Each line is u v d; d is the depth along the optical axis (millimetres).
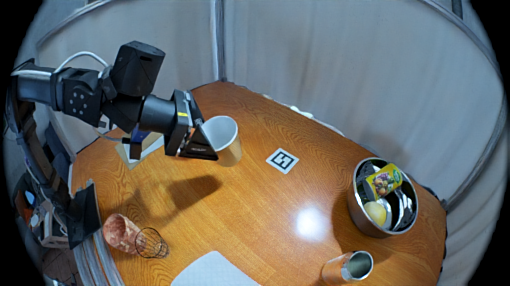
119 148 507
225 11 708
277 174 469
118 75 138
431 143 338
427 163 368
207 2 645
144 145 521
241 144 560
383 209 286
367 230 277
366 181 361
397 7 228
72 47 253
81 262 139
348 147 565
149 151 504
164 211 356
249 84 882
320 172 476
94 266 156
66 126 371
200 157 285
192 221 347
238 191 422
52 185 132
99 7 258
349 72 497
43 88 60
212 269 185
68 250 466
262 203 397
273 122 664
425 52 240
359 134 563
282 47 629
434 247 198
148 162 474
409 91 352
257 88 860
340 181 448
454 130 234
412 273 176
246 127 633
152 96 205
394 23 271
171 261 262
